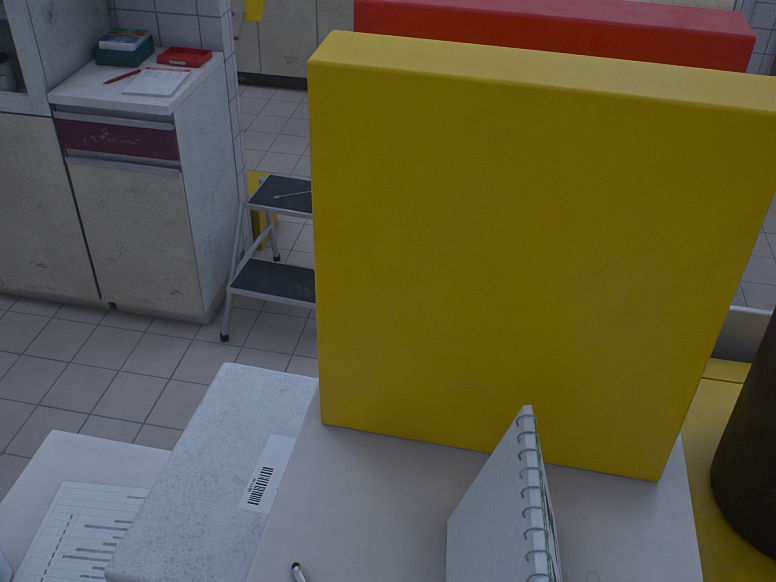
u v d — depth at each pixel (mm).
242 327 2772
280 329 2770
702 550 657
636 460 579
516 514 432
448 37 535
